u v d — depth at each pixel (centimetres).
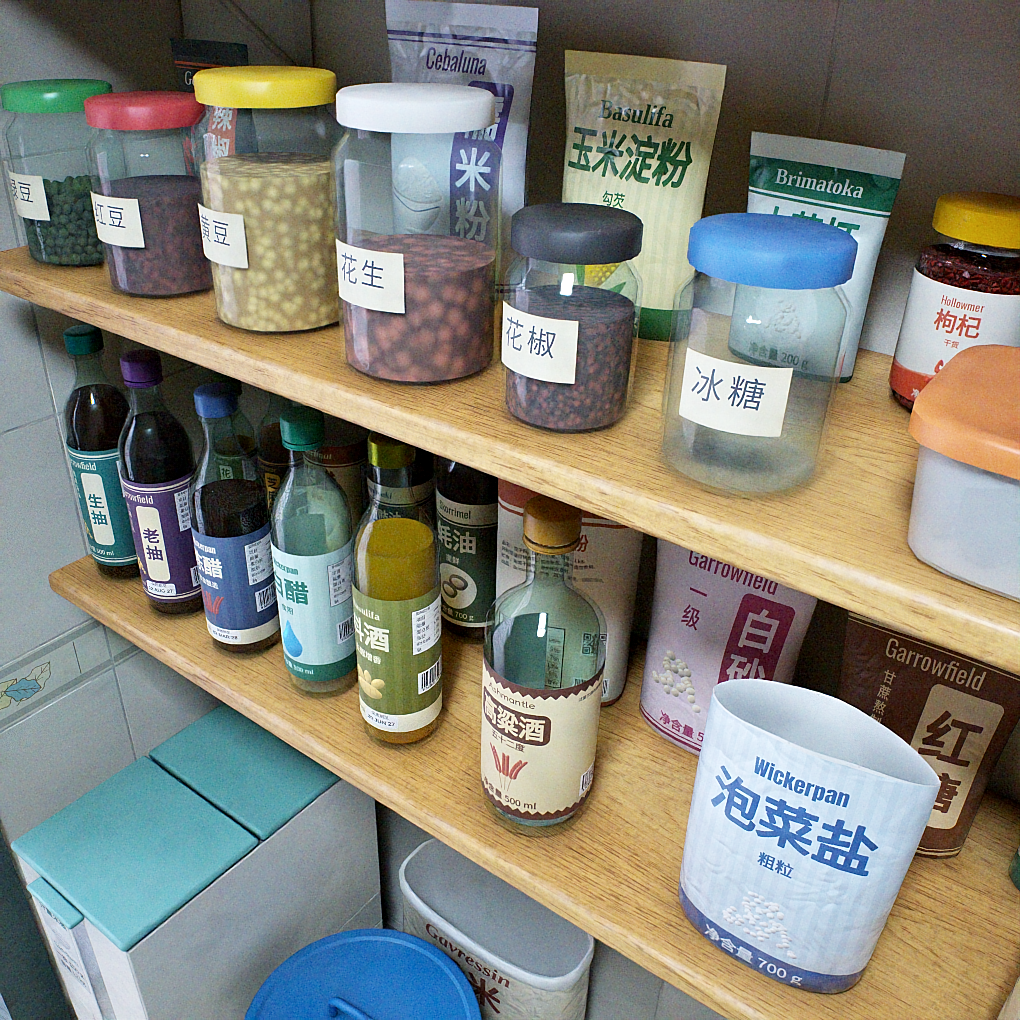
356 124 50.7
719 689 56.0
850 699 66.3
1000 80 55.1
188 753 112.3
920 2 55.9
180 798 106.3
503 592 76.9
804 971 56.9
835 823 51.5
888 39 57.7
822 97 61.4
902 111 58.9
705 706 73.1
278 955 112.3
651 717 77.8
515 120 65.6
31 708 105.7
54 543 101.5
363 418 56.3
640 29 66.8
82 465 86.8
